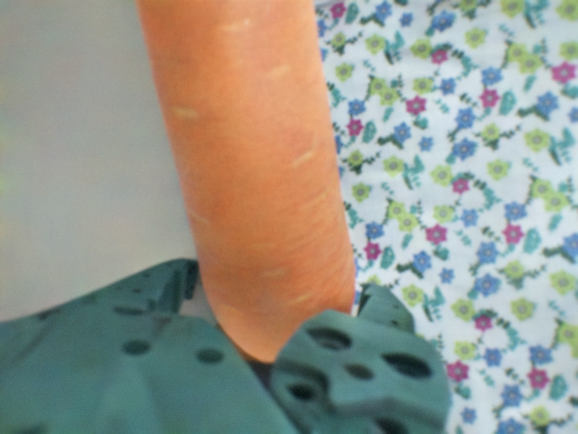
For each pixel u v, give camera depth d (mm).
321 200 92
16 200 158
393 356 56
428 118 421
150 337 51
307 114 81
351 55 449
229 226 89
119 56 225
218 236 92
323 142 87
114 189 207
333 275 103
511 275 390
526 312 385
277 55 72
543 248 383
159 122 250
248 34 69
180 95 76
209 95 74
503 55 401
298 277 97
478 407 394
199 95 74
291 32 72
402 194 425
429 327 411
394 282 424
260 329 105
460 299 403
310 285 99
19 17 171
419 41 427
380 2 442
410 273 419
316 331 59
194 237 101
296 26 73
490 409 390
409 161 425
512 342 387
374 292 116
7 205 154
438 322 408
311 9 76
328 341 59
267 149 79
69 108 188
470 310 400
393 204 428
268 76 74
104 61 213
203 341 51
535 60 392
